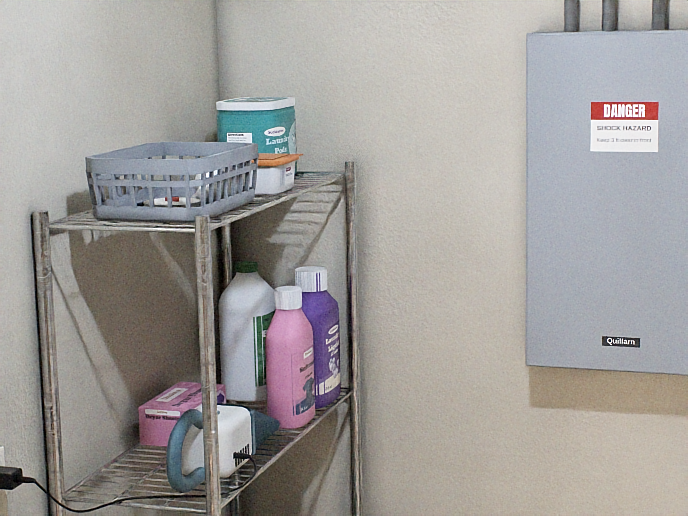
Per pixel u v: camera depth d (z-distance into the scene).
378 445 2.900
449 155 2.744
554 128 2.554
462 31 2.692
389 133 2.774
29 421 2.196
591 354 2.606
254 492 3.010
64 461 2.307
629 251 2.550
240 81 2.853
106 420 2.445
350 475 2.932
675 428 2.699
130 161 2.150
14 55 2.117
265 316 2.750
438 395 2.839
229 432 2.297
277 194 2.468
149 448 2.614
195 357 2.801
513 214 2.724
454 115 2.726
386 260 2.823
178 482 2.205
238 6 2.826
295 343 2.555
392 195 2.795
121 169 2.157
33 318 2.197
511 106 2.688
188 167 2.124
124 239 2.486
